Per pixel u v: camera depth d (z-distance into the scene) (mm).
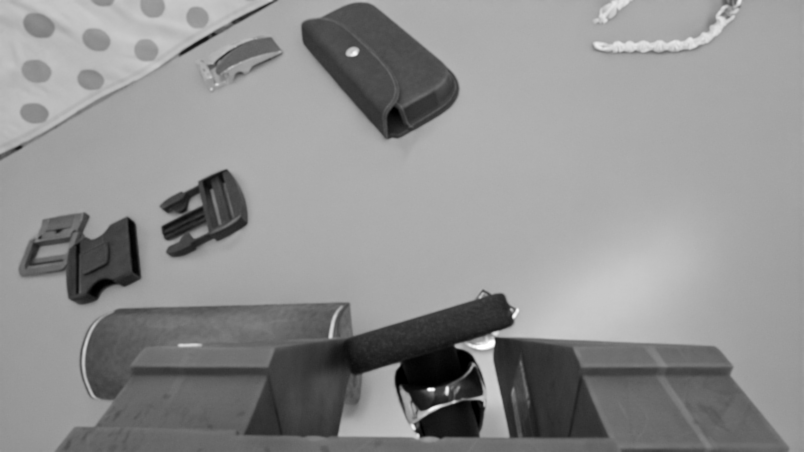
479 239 302
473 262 294
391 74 372
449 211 319
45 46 445
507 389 143
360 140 376
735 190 281
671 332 246
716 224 272
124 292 345
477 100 371
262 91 442
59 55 456
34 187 441
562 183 311
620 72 354
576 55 374
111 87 500
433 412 149
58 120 492
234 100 444
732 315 243
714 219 274
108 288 350
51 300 357
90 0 436
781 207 269
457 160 342
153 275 347
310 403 108
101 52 471
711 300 250
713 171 291
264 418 78
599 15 395
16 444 296
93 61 474
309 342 111
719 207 277
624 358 77
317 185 360
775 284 247
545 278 278
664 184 294
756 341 234
